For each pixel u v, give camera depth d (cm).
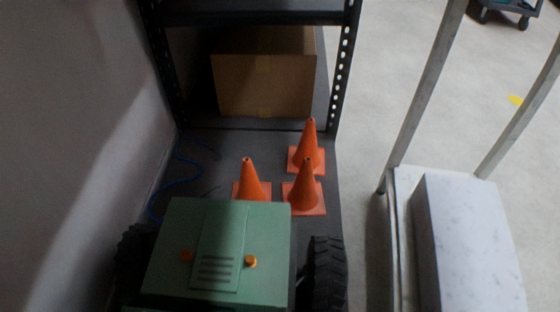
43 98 49.6
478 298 52.0
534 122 118.2
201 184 96.1
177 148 107.3
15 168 44.6
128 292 64.8
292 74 100.1
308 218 86.1
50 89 51.1
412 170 85.4
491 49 159.2
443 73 143.0
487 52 156.9
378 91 134.7
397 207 77.8
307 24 80.0
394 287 66.1
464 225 62.0
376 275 81.4
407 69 145.9
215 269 52.4
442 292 53.5
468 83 137.2
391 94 132.9
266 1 82.1
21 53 43.6
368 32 172.9
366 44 163.3
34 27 45.5
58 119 53.8
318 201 89.1
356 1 72.8
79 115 59.8
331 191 91.8
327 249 61.4
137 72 82.6
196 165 101.5
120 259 62.6
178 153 105.6
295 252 57.6
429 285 58.9
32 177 48.3
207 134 111.2
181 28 113.1
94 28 61.8
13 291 44.1
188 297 50.2
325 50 146.7
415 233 72.0
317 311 60.3
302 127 111.1
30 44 45.2
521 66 147.7
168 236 57.8
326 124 105.8
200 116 118.2
